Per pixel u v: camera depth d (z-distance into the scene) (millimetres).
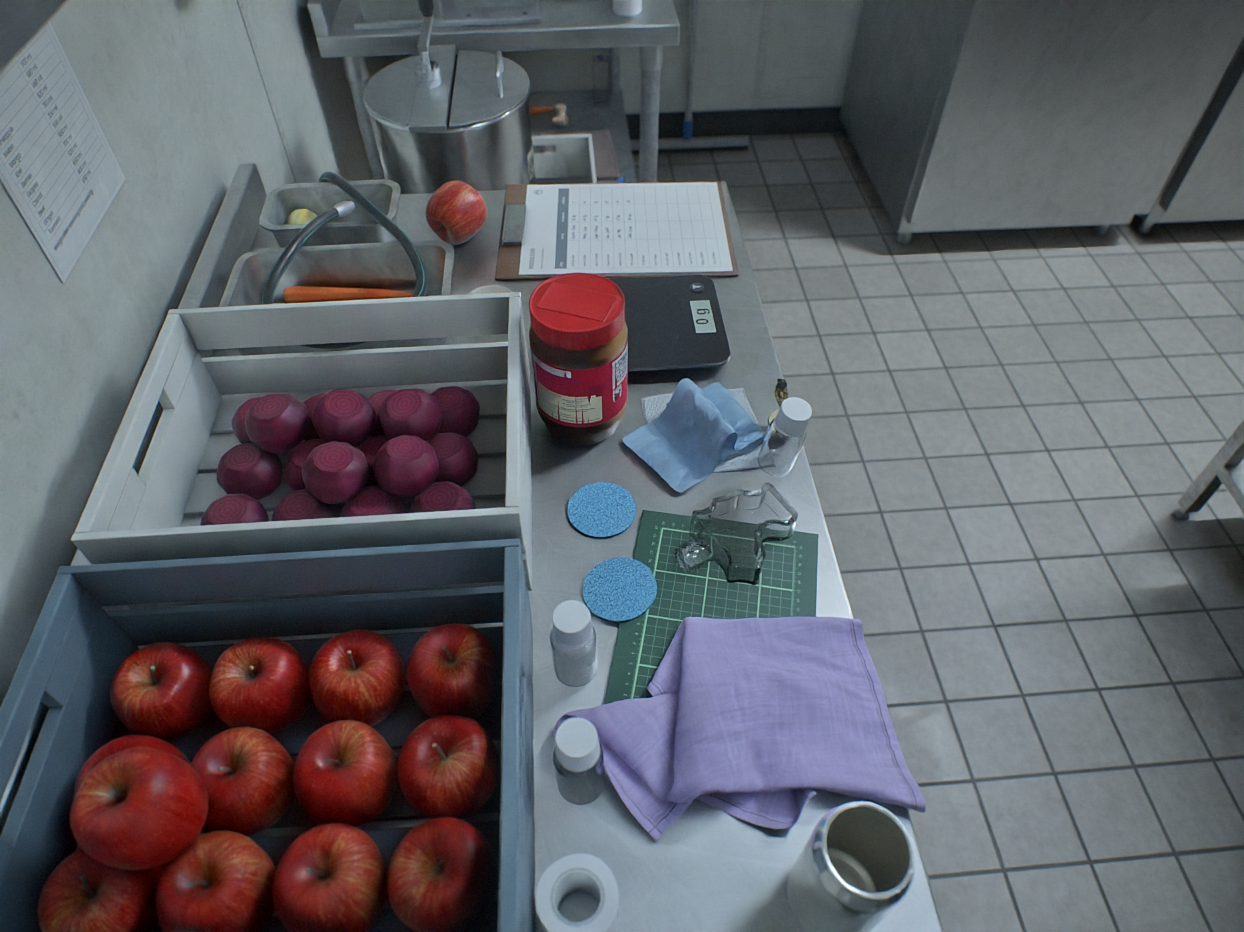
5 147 719
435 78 1369
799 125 3105
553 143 2317
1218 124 2337
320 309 859
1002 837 1497
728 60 2905
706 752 646
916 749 1603
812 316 2441
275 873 568
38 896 582
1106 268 2594
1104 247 2667
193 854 566
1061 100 2249
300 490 791
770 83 2979
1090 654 1733
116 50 916
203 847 568
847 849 622
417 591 712
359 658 671
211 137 1157
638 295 1044
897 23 2510
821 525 835
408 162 1370
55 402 776
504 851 513
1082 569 1870
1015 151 2357
